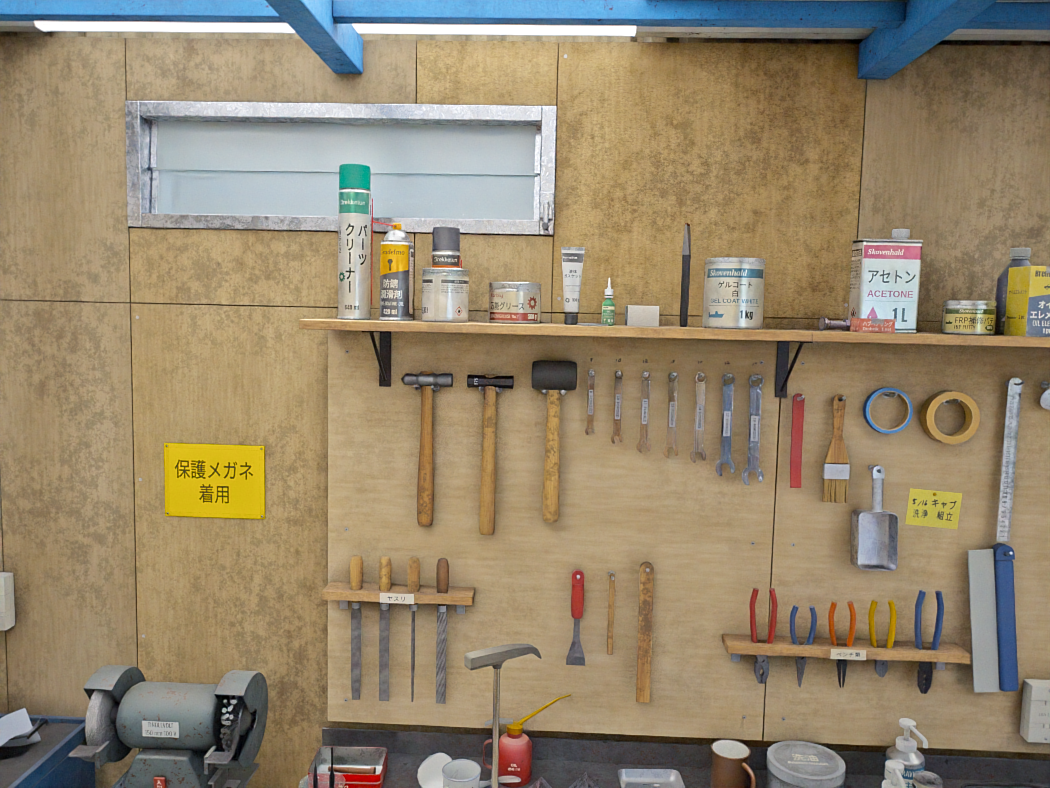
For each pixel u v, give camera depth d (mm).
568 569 1794
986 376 1717
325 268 1803
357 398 1781
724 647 1794
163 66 1780
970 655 1771
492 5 1505
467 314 1618
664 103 1740
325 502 1850
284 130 1825
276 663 1889
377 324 1564
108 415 1854
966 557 1752
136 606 1895
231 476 1851
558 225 1772
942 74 1709
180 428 1850
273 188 1835
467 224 1775
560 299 1786
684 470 1763
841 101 1723
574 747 1856
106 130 1797
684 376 1745
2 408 1864
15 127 1806
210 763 1603
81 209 1815
